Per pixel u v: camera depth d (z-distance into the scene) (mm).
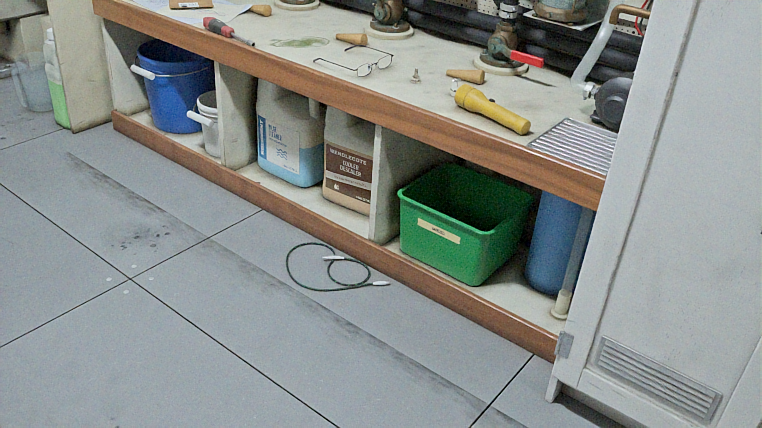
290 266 1515
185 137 1940
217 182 1787
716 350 956
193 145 1901
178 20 1686
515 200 1512
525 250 1562
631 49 1403
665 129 879
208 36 1561
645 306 1002
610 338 1064
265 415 1155
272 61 1456
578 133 1229
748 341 919
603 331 1068
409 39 1667
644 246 964
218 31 1598
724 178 855
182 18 1702
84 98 1974
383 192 1457
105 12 1799
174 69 1833
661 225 935
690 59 824
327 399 1194
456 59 1563
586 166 1119
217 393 1189
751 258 872
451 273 1452
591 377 1112
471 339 1349
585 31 1448
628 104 891
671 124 871
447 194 1622
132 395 1172
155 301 1386
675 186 900
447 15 1651
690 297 950
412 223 1461
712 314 938
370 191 1598
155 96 1901
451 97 1366
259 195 1691
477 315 1378
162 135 1885
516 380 1261
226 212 1686
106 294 1394
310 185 1741
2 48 2446
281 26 1693
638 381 1057
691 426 1025
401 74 1458
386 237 1545
